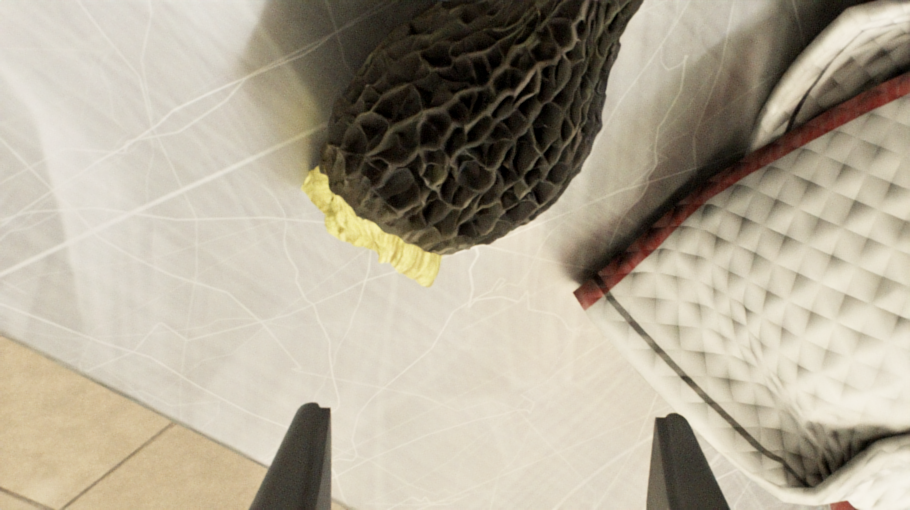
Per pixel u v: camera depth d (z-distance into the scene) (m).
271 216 0.280
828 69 0.292
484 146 0.249
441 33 0.248
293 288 0.294
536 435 0.348
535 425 0.346
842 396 0.289
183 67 0.253
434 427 0.335
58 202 0.263
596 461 0.362
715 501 0.163
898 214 0.281
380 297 0.303
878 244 0.282
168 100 0.257
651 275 0.311
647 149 0.299
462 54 0.244
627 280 0.312
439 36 0.249
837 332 0.286
